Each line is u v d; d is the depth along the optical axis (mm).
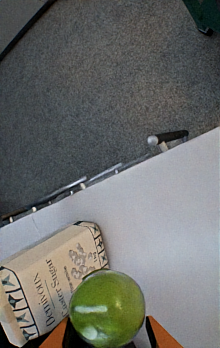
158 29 1109
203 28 904
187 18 1031
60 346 141
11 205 1957
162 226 300
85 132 1442
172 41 1091
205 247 277
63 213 379
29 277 234
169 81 1142
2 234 482
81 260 301
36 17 1423
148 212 305
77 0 1283
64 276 272
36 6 1266
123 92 1272
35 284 236
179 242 292
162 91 1170
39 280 241
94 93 1358
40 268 245
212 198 262
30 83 1584
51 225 399
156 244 309
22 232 444
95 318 152
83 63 1352
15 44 1587
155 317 334
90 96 1375
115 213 330
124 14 1172
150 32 1131
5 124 1793
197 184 268
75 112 1449
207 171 259
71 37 1355
